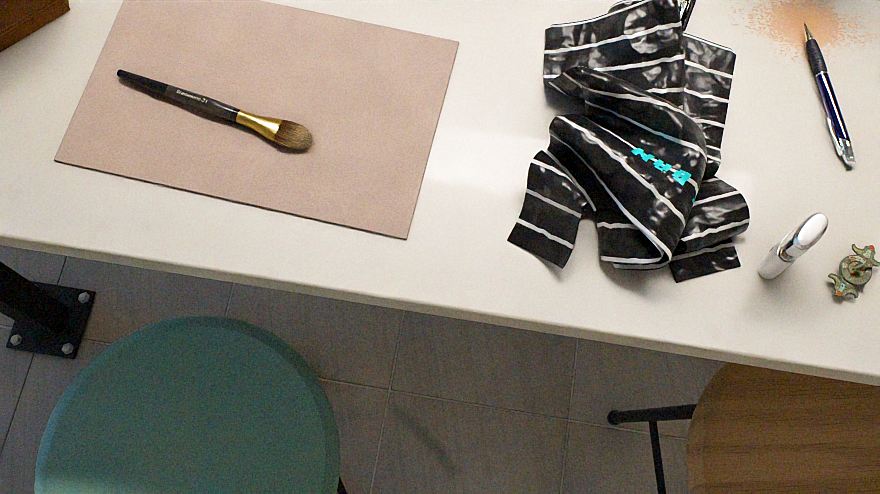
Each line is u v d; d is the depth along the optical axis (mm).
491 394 1389
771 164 695
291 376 933
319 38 730
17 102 709
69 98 711
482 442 1362
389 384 1394
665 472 1348
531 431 1368
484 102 713
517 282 658
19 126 701
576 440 1364
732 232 655
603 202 653
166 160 688
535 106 712
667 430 1371
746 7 748
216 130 698
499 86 718
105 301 1438
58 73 719
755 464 905
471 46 732
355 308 1437
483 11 744
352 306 1439
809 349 641
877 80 723
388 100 709
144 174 684
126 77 705
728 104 714
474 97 714
